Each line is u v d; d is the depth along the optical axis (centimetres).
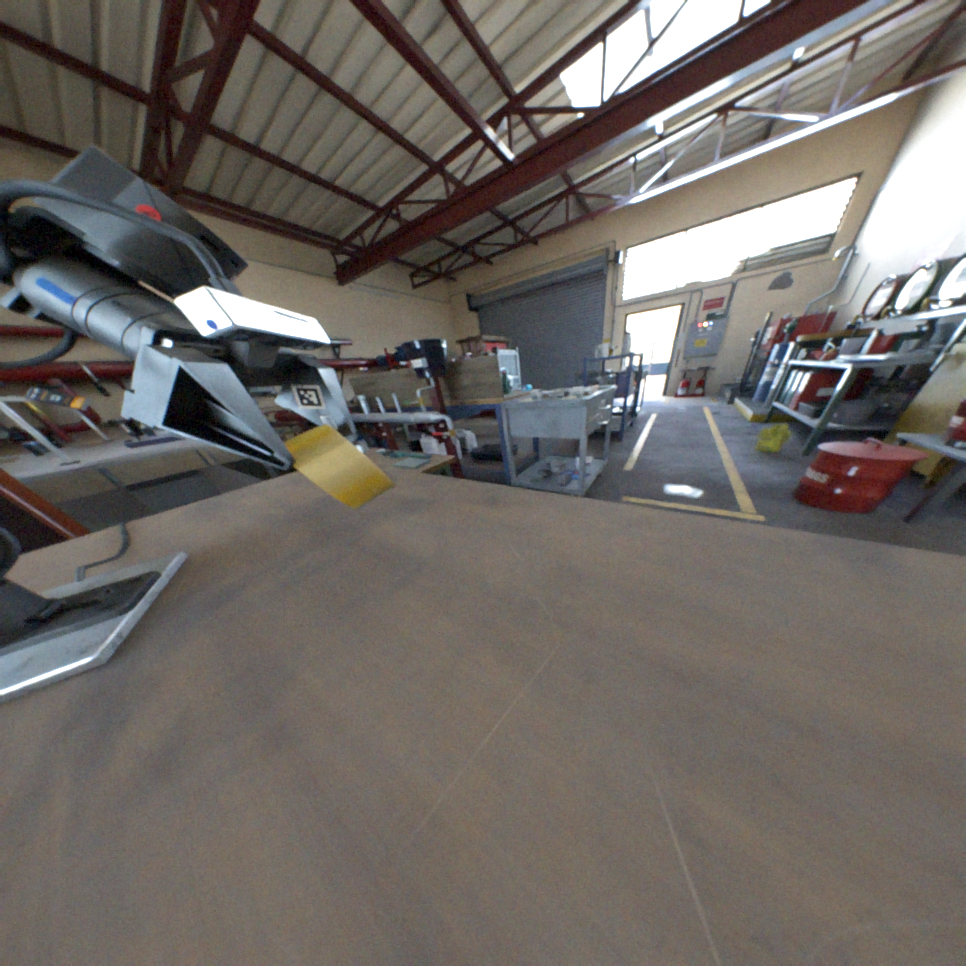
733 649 18.1
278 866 11.7
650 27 209.9
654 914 9.8
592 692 16.6
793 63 253.3
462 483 52.1
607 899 10.1
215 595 28.8
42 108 210.6
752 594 22.0
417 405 195.5
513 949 9.4
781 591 22.0
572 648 19.3
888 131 307.0
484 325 693.2
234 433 18.6
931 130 263.1
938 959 8.6
